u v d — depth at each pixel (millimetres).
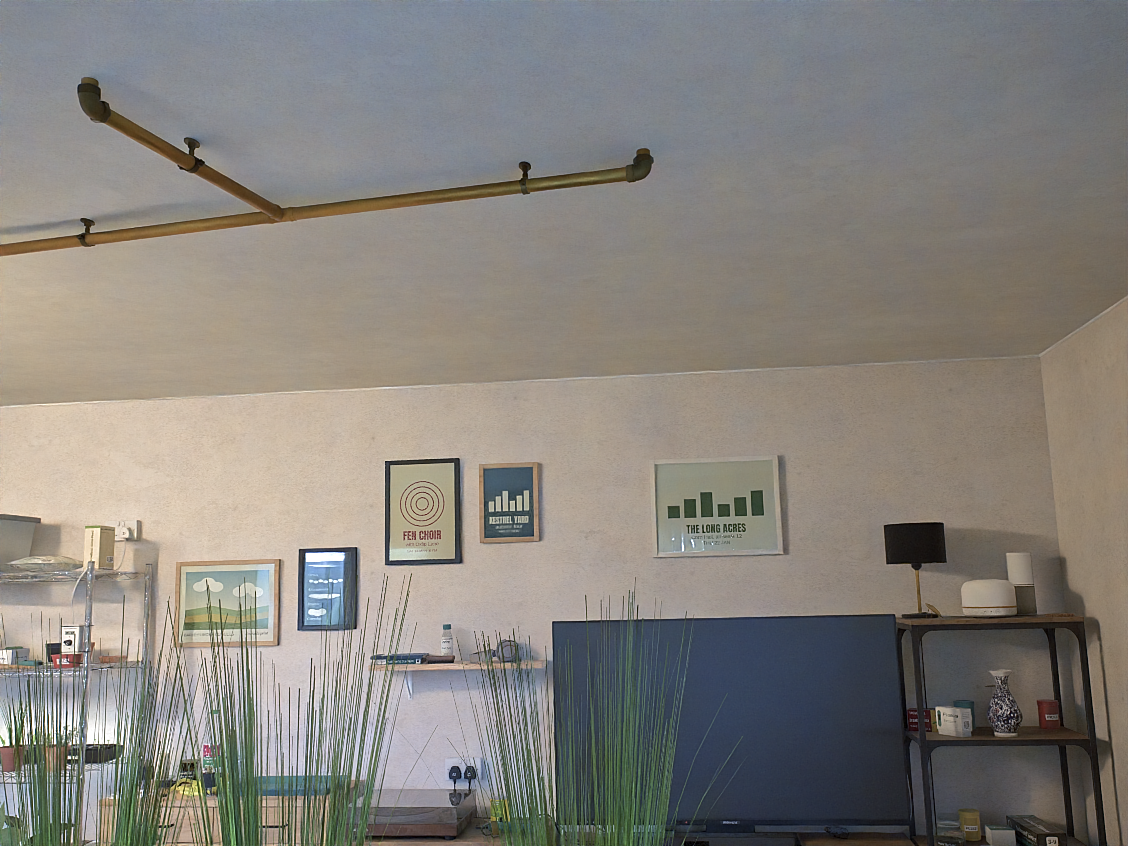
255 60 1714
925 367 4202
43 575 4332
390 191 2288
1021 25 1666
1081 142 2122
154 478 4528
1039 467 4088
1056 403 3992
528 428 4361
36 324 3310
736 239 2665
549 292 3098
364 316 3314
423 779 4187
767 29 1659
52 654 4295
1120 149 2162
